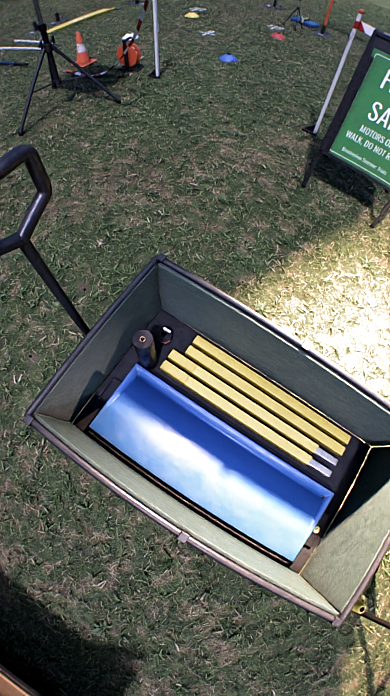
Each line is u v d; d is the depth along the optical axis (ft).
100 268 4.543
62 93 6.359
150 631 2.988
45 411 2.305
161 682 2.731
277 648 2.926
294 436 2.889
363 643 2.877
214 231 4.784
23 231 1.347
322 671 2.772
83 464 2.032
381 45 2.681
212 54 7.211
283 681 2.750
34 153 1.092
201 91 6.305
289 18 9.314
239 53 7.315
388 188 4.196
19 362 4.074
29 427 3.802
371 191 5.280
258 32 8.225
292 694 2.670
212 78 6.585
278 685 2.732
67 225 4.817
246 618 3.081
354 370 4.097
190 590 3.208
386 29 10.330
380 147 3.814
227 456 2.851
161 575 3.267
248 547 2.544
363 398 2.252
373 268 4.657
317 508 2.687
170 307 3.196
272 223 4.872
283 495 2.733
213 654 2.917
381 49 2.724
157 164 5.238
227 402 2.990
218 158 5.387
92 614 3.071
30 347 4.144
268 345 2.566
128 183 5.128
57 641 2.917
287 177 5.269
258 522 2.654
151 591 3.197
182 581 3.245
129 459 2.853
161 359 3.218
